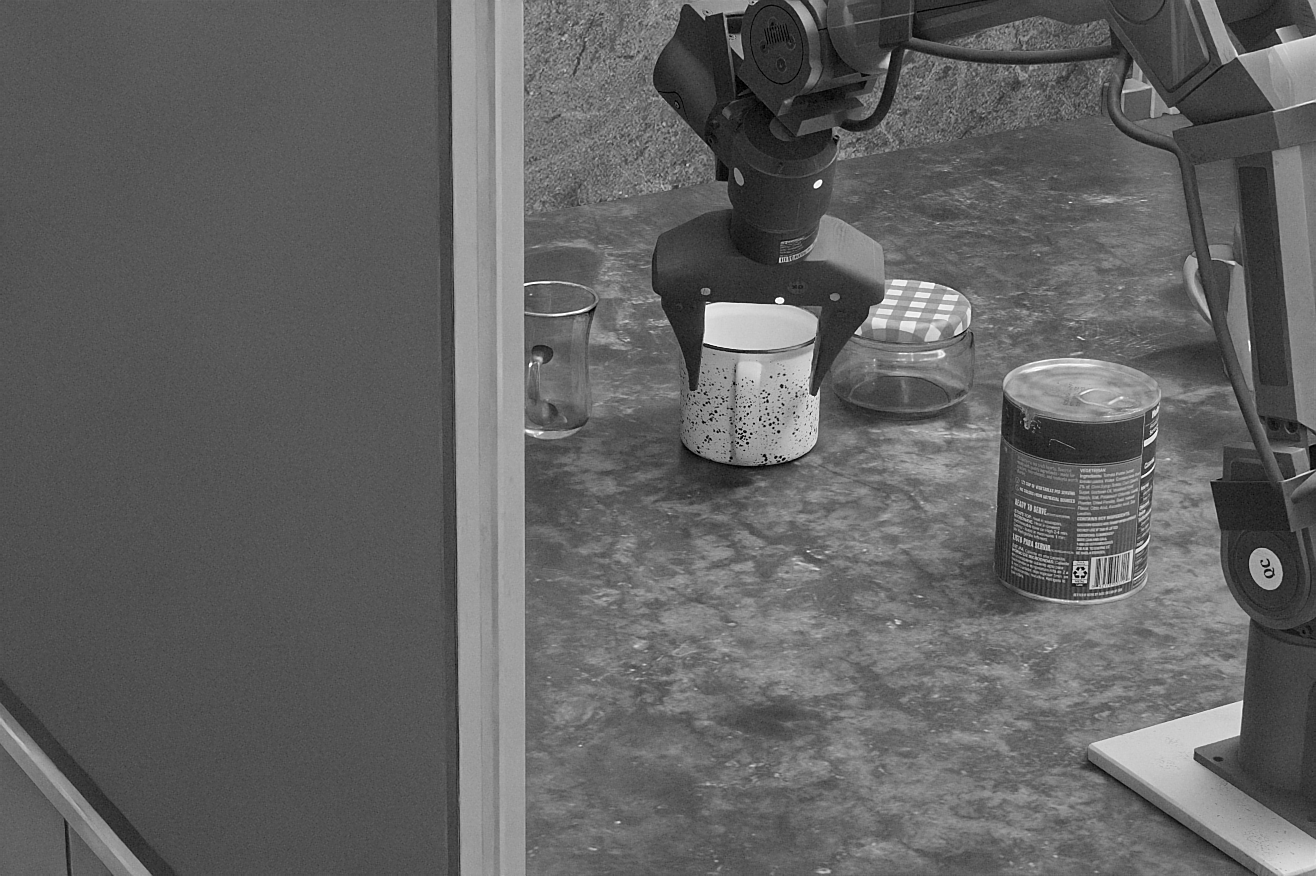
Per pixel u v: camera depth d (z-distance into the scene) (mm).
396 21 1211
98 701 1646
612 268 2377
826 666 1805
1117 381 1893
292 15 1290
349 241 1283
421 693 1303
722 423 2041
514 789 1318
